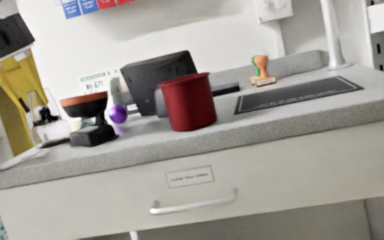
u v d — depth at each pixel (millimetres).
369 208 935
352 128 514
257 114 576
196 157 560
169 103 572
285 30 918
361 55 902
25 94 2576
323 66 922
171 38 967
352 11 884
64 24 1005
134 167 580
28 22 1020
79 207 612
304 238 1032
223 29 941
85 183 601
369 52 891
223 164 556
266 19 889
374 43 864
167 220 592
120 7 970
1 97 2702
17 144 2781
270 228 1042
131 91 810
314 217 1014
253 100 693
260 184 553
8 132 2811
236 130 531
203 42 956
